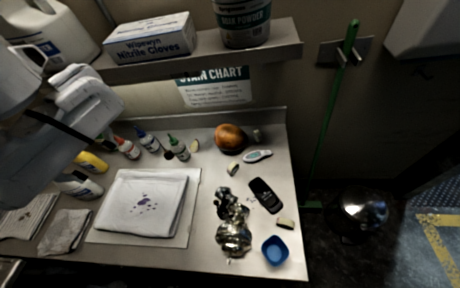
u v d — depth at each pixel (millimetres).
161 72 473
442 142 926
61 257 649
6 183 207
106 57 557
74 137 258
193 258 578
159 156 853
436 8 381
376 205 1013
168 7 516
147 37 434
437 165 1006
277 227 591
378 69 627
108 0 512
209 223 634
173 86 746
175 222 629
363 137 934
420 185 1122
